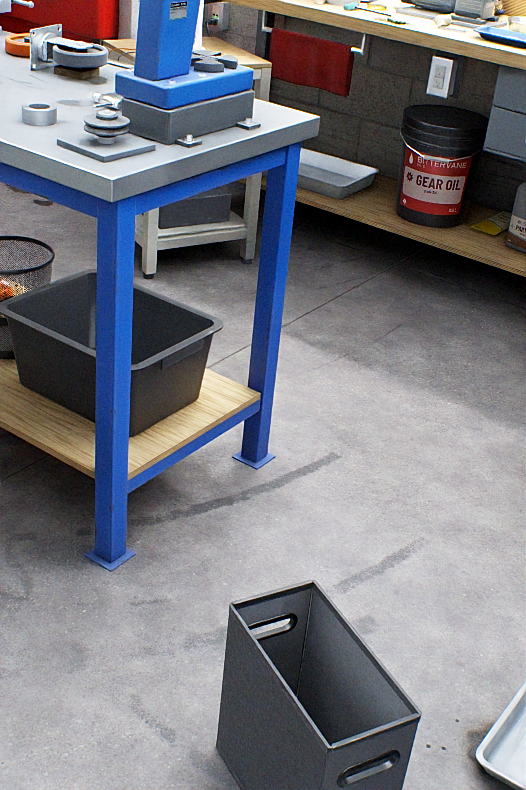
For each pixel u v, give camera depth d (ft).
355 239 13.157
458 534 7.948
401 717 5.022
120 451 6.854
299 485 8.330
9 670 6.328
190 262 12.047
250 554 7.518
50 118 6.494
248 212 11.796
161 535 7.617
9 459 8.281
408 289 11.933
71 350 7.291
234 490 8.191
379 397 9.687
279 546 7.629
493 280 12.399
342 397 9.626
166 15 6.120
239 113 6.832
